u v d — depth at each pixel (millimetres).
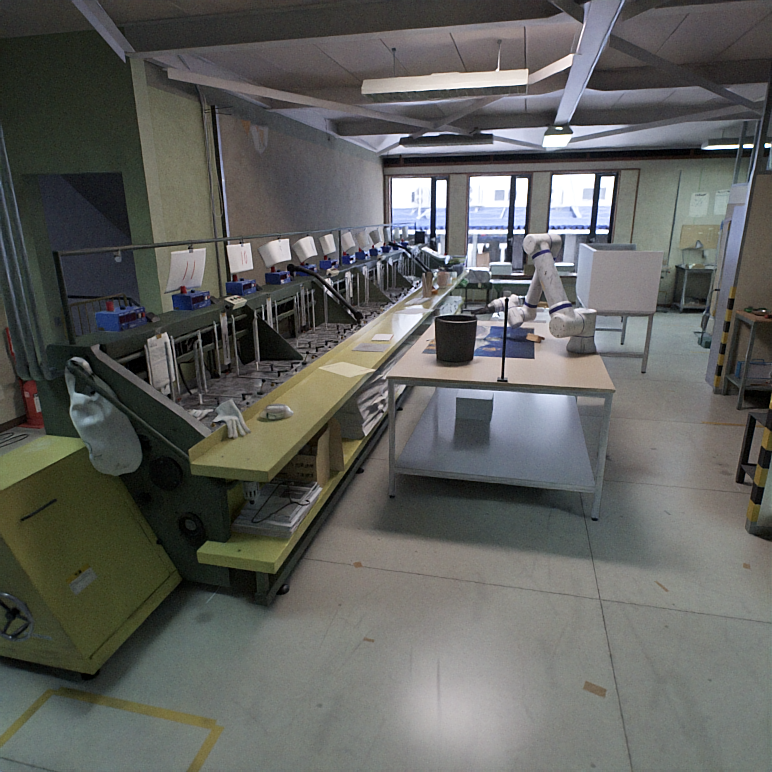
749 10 3711
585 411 5132
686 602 2617
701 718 2018
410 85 4385
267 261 4405
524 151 10345
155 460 2497
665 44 4451
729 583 2747
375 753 1898
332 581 2789
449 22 3425
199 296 3382
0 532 2040
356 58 4772
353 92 5822
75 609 2177
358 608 2597
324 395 3144
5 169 2139
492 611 2569
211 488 2497
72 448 2474
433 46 4448
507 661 2282
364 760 1874
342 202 8726
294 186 6900
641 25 3991
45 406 2581
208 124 4986
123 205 6951
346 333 4464
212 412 2712
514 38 4263
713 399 5427
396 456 4218
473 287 10228
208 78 4500
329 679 2202
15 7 3540
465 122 7748
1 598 2138
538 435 3990
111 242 7402
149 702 2105
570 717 2027
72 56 4064
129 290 7799
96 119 4164
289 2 3498
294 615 2555
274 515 2644
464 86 4295
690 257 10254
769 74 4761
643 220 10254
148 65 4184
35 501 2200
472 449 3764
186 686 2175
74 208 6762
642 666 2251
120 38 3491
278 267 6595
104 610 2281
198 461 2315
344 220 8877
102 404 2436
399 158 10808
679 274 10380
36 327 2324
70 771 1846
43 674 2238
